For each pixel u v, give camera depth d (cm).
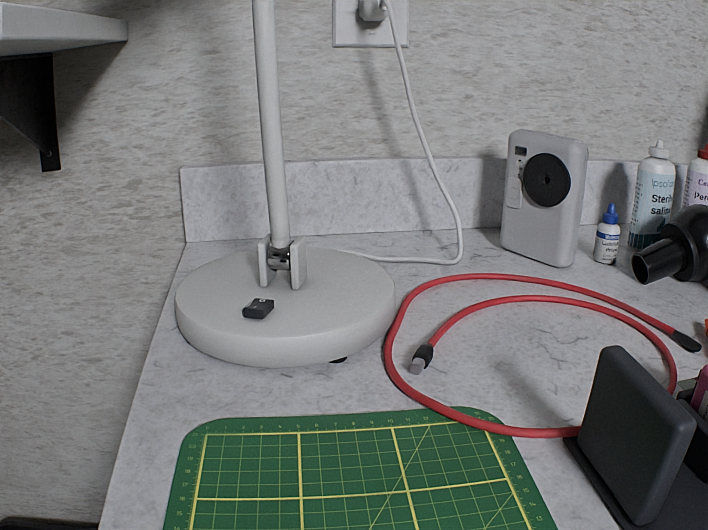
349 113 57.1
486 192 60.5
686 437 18.7
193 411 30.9
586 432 25.7
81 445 67.7
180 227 59.0
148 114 53.9
